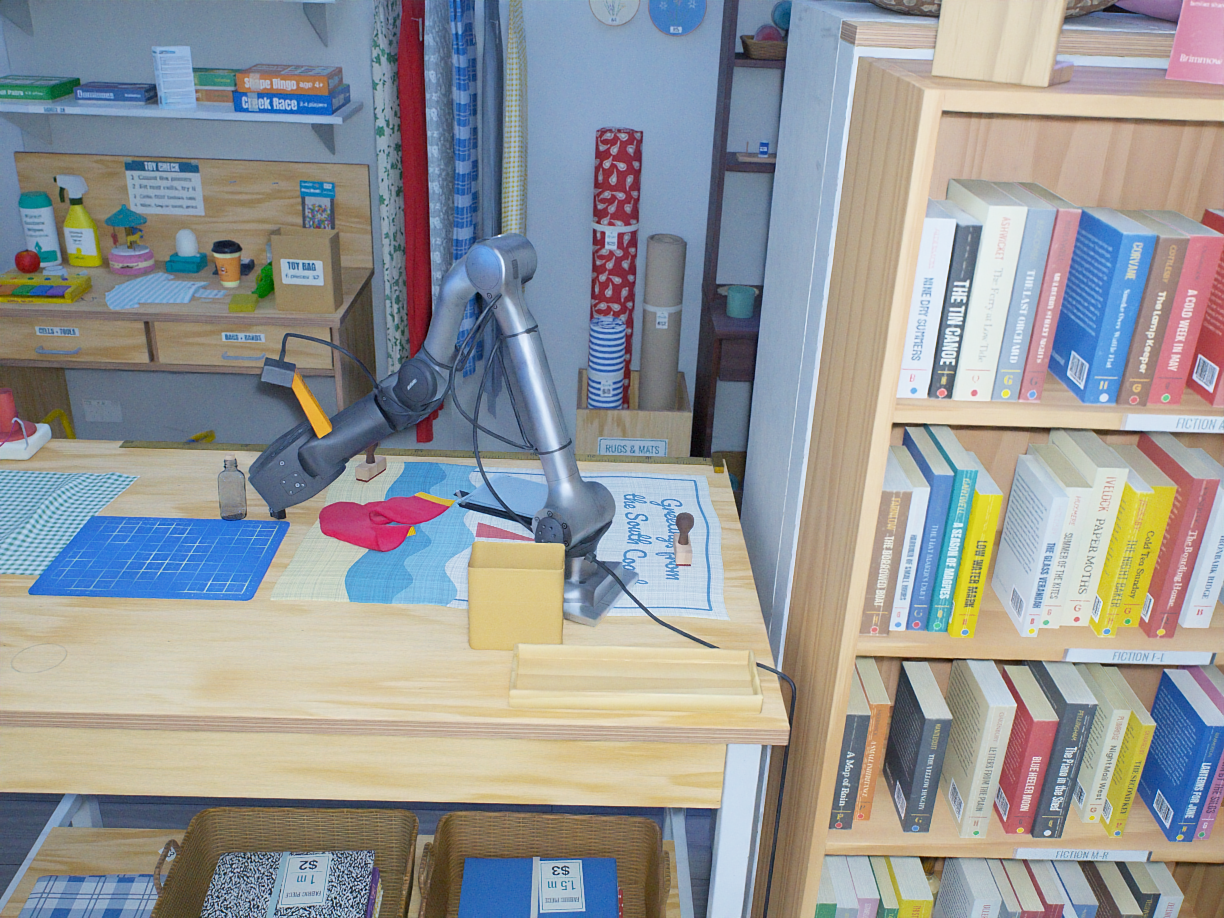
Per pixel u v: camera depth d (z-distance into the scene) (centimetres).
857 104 123.4
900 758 139.9
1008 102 99.2
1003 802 139.2
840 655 123.9
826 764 130.4
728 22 293.8
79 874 196.8
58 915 188.1
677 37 310.5
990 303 109.2
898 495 117.3
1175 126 126.7
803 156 153.1
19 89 290.4
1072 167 128.6
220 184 323.2
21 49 310.3
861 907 146.1
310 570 159.1
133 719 130.0
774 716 133.5
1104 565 125.1
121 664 137.8
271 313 292.4
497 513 175.3
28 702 130.6
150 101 300.7
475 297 316.2
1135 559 121.9
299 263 288.5
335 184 323.5
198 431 359.6
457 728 131.0
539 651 140.8
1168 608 124.7
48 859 199.6
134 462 188.2
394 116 287.1
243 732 135.4
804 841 139.5
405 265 309.7
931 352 111.6
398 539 167.0
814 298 142.4
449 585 156.9
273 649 141.8
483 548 144.7
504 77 314.6
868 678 136.3
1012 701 129.7
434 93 276.3
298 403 355.9
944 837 137.4
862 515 116.5
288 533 168.6
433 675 138.2
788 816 150.1
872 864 150.4
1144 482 120.5
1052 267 107.8
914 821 137.1
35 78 302.4
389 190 285.7
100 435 359.9
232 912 178.6
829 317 134.2
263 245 330.9
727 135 302.0
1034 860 150.5
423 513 174.9
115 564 158.0
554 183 327.2
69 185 315.4
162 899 174.9
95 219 327.1
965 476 117.6
